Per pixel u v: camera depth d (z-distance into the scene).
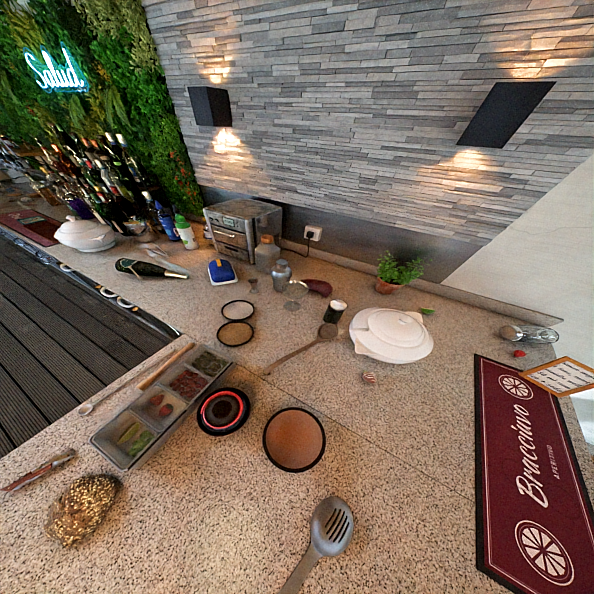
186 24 0.682
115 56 0.876
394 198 0.762
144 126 1.088
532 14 0.401
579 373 0.575
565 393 0.599
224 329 0.751
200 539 0.381
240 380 0.616
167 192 1.416
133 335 1.687
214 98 0.742
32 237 1.231
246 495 0.428
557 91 0.450
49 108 1.376
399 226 0.822
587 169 0.517
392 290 0.918
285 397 0.584
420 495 0.440
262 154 0.884
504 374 0.665
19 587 0.335
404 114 0.589
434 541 0.391
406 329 0.587
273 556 0.370
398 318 0.616
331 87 0.623
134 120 1.118
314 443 0.477
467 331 0.806
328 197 0.883
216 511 0.409
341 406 0.572
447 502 0.433
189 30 0.693
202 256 1.153
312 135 0.740
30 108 1.434
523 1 0.396
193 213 1.420
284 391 0.597
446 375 0.658
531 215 0.629
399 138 0.635
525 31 0.419
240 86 0.738
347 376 0.641
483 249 0.760
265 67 0.662
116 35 0.809
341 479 0.454
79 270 1.003
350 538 0.379
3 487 0.422
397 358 0.578
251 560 0.366
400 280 0.833
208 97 0.725
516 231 0.675
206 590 0.340
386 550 0.381
